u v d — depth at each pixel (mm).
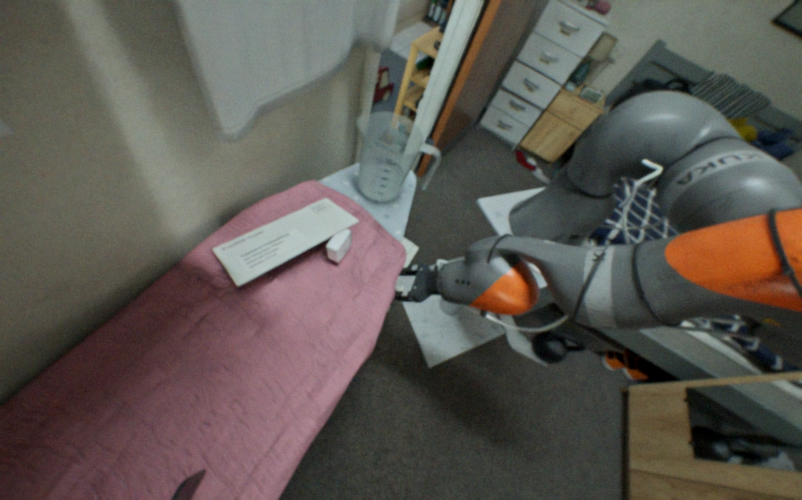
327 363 416
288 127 528
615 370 1582
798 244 260
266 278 457
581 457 1291
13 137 228
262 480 331
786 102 1834
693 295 321
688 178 425
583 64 2021
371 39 526
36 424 309
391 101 2369
